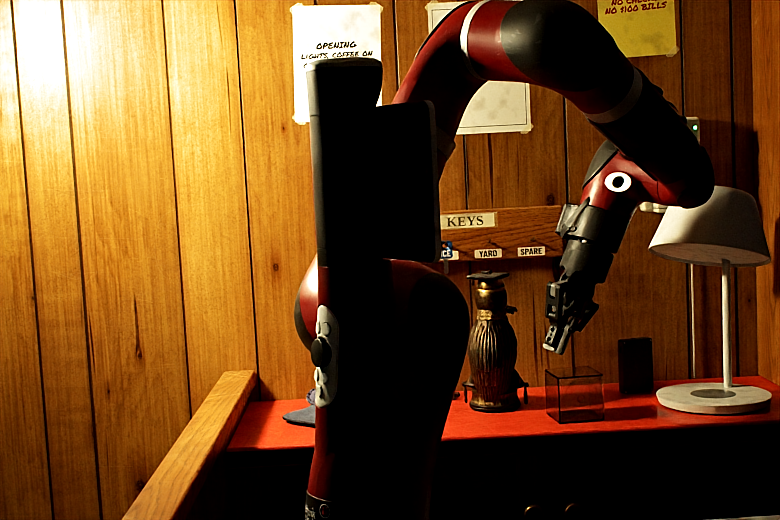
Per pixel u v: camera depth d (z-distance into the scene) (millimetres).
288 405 2037
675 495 1790
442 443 1754
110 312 2075
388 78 2036
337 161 1153
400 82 2037
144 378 2087
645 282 2075
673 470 1781
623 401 1934
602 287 2075
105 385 2088
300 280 2071
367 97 1152
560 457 1777
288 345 2082
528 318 2080
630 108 1428
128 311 2075
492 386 1895
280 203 2057
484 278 1899
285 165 2050
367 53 2029
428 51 1441
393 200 1147
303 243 2064
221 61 2032
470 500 1789
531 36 1338
